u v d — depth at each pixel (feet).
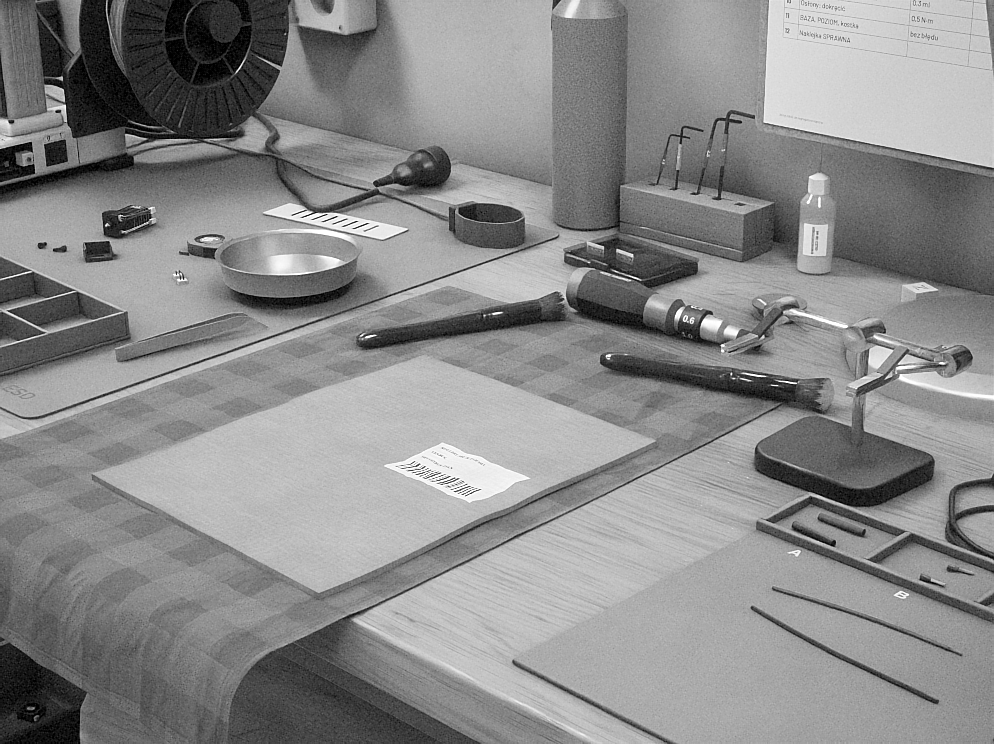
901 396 3.959
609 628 3.046
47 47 7.253
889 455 3.594
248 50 5.698
